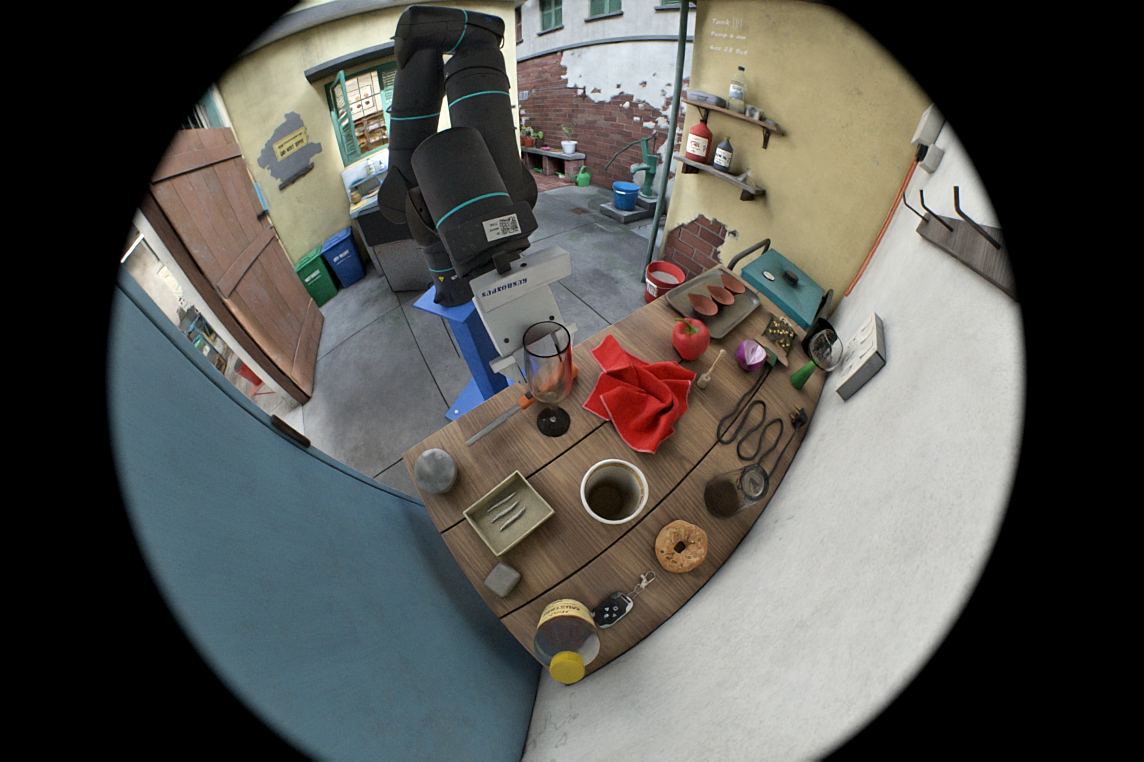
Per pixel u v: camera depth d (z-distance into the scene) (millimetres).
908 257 206
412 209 301
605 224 2502
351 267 1967
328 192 1453
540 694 220
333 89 666
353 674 65
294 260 1612
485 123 270
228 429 98
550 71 2184
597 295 1859
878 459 153
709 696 87
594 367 542
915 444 96
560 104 2624
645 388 493
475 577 329
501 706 148
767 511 358
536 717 153
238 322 687
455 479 396
